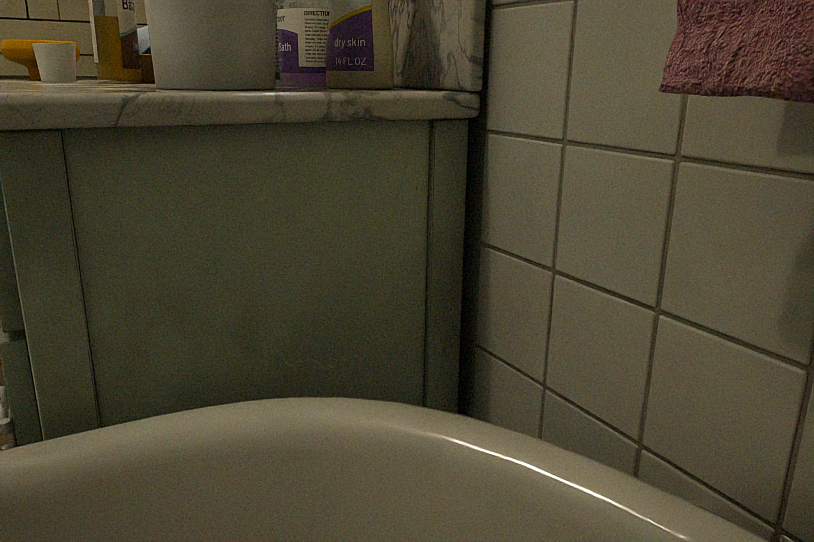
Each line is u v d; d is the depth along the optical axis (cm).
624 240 47.8
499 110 58.4
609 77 47.1
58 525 41.0
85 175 46.6
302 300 57.8
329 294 59.0
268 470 46.1
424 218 62.0
